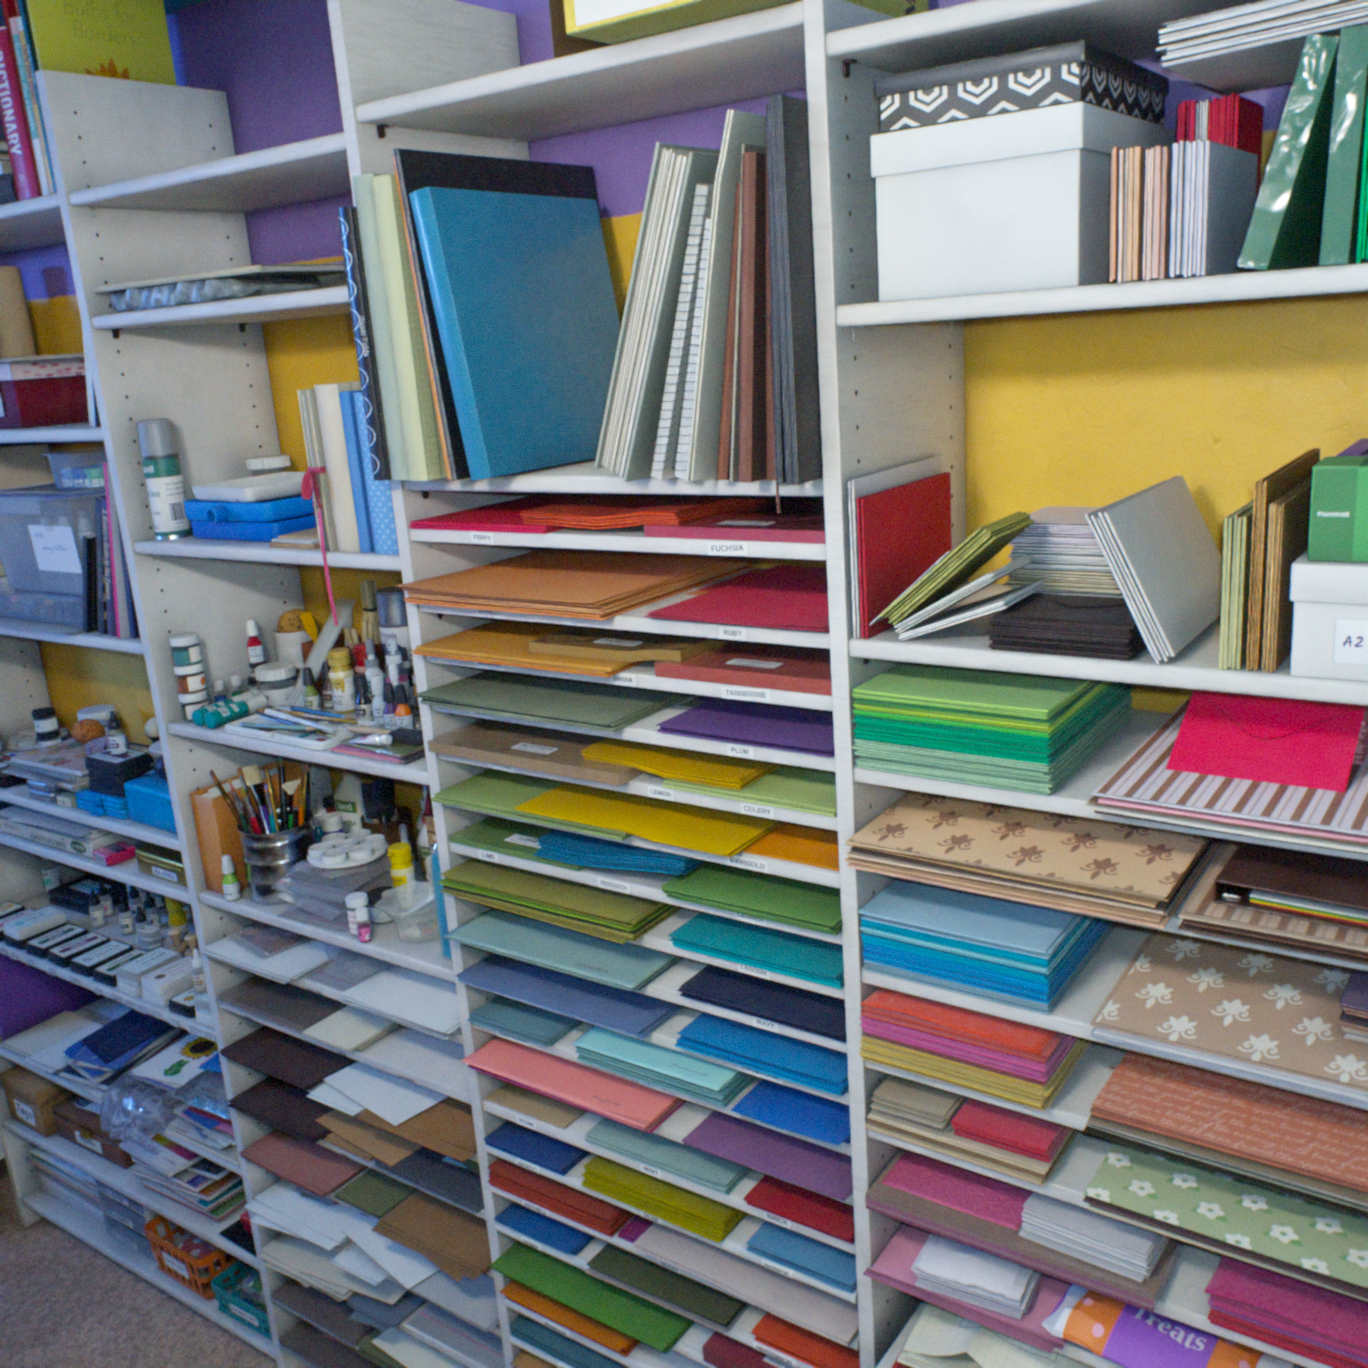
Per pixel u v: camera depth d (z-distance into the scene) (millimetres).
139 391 1888
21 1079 2690
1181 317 1270
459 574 1603
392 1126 1874
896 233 1122
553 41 1606
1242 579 1029
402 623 1959
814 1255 1497
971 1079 1274
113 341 1848
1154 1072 1249
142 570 1919
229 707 1941
